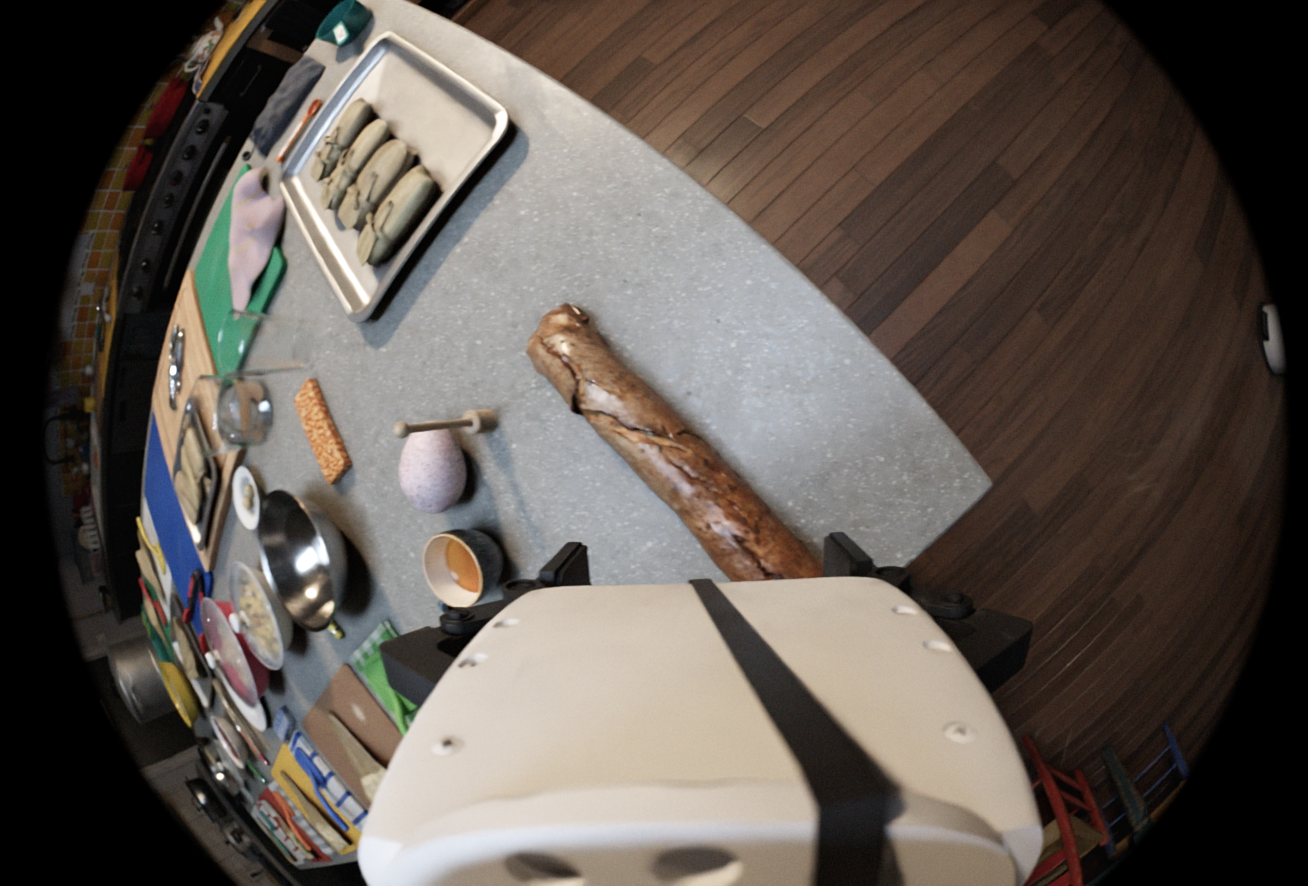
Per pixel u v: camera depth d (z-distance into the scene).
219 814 1.324
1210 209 0.740
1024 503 1.112
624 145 0.374
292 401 0.516
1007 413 1.111
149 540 0.829
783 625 0.090
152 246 1.021
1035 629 1.114
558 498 0.416
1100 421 1.024
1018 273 1.065
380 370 0.464
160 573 0.817
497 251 0.414
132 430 1.421
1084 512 1.055
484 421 0.409
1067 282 1.019
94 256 0.962
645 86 1.292
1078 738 1.057
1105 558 1.036
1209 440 0.873
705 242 0.364
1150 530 0.978
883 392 0.339
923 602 0.128
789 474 0.363
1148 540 0.981
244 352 0.539
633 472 0.396
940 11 0.992
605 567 0.410
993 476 1.135
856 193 1.168
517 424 0.421
